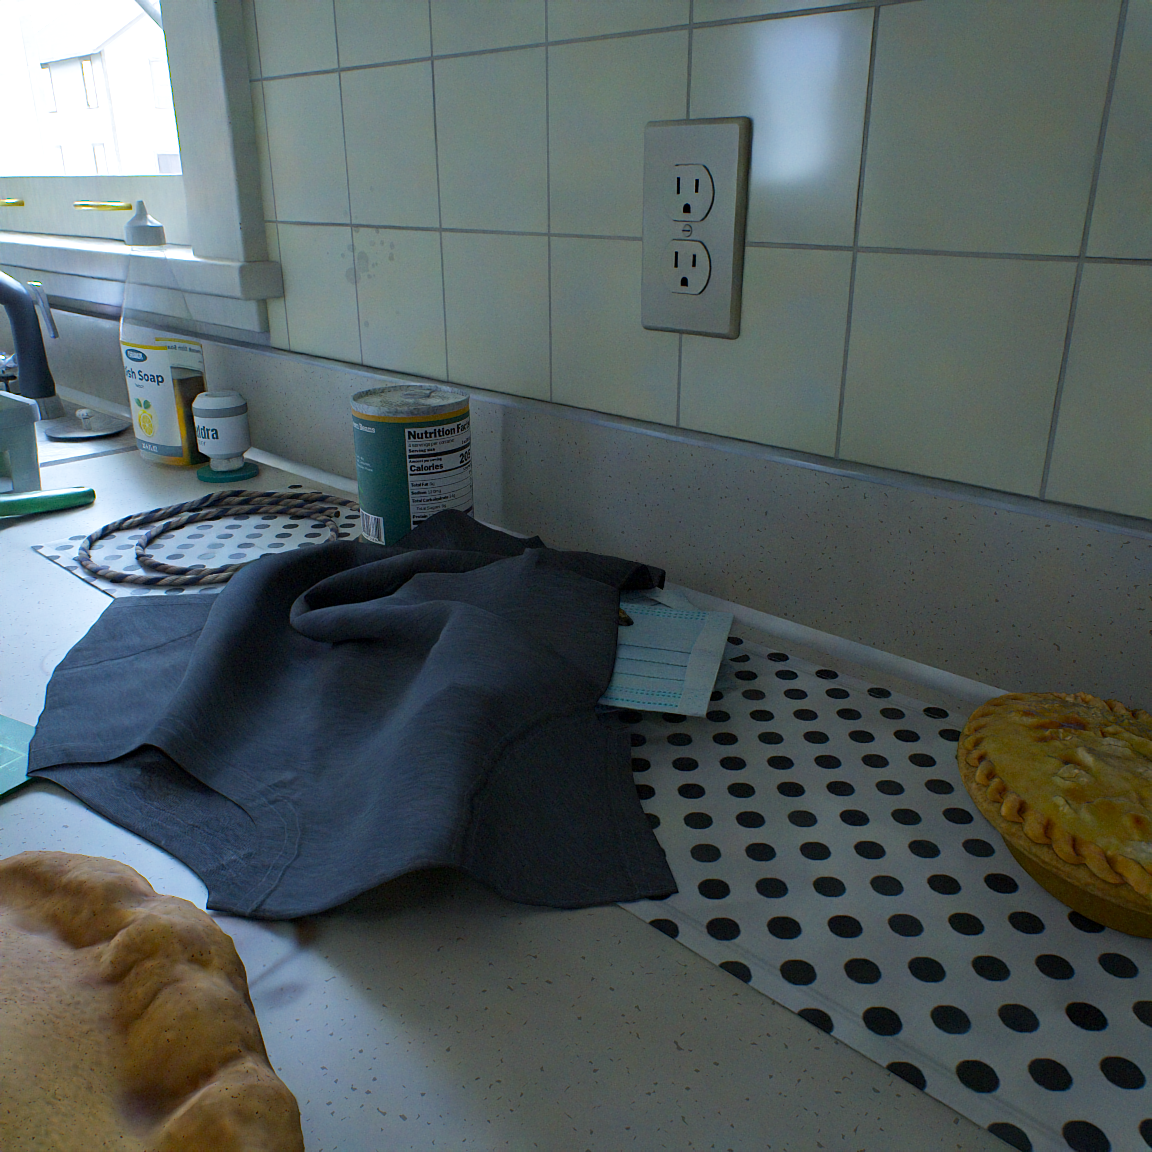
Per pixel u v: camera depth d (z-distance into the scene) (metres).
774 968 0.332
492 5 0.626
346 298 0.812
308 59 0.765
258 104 0.825
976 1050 0.301
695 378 0.594
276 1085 0.213
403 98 0.704
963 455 0.495
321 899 0.350
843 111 0.491
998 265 0.460
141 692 0.510
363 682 0.466
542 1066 0.297
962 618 0.503
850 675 0.531
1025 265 0.452
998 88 0.440
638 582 0.561
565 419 0.659
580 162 0.611
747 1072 0.295
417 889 0.371
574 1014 0.316
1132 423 0.439
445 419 0.622
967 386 0.484
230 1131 0.198
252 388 0.926
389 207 0.745
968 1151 0.271
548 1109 0.283
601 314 0.631
